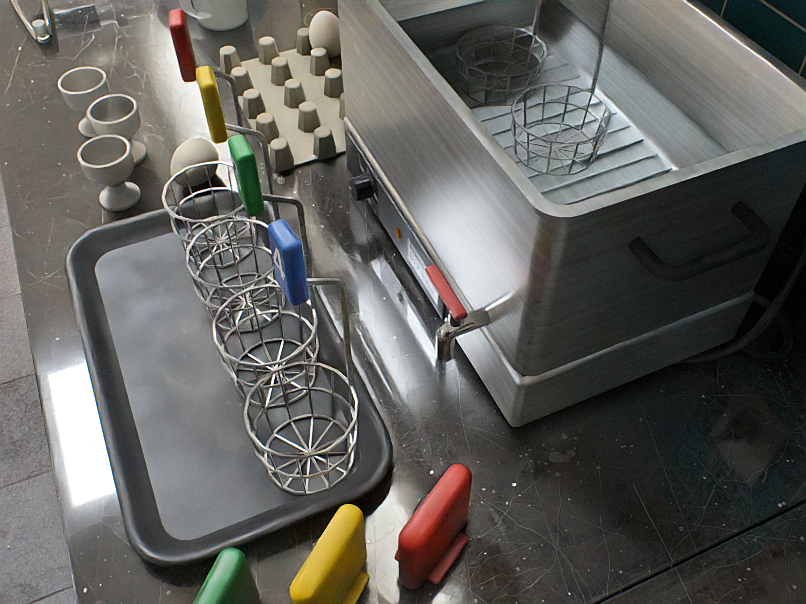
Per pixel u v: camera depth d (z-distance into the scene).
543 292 0.497
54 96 0.926
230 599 0.482
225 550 0.492
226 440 0.618
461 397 0.649
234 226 0.704
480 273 0.569
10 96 0.927
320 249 0.760
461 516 0.549
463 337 0.648
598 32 0.704
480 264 0.564
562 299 0.508
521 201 0.472
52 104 0.916
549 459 0.611
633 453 0.614
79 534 0.574
